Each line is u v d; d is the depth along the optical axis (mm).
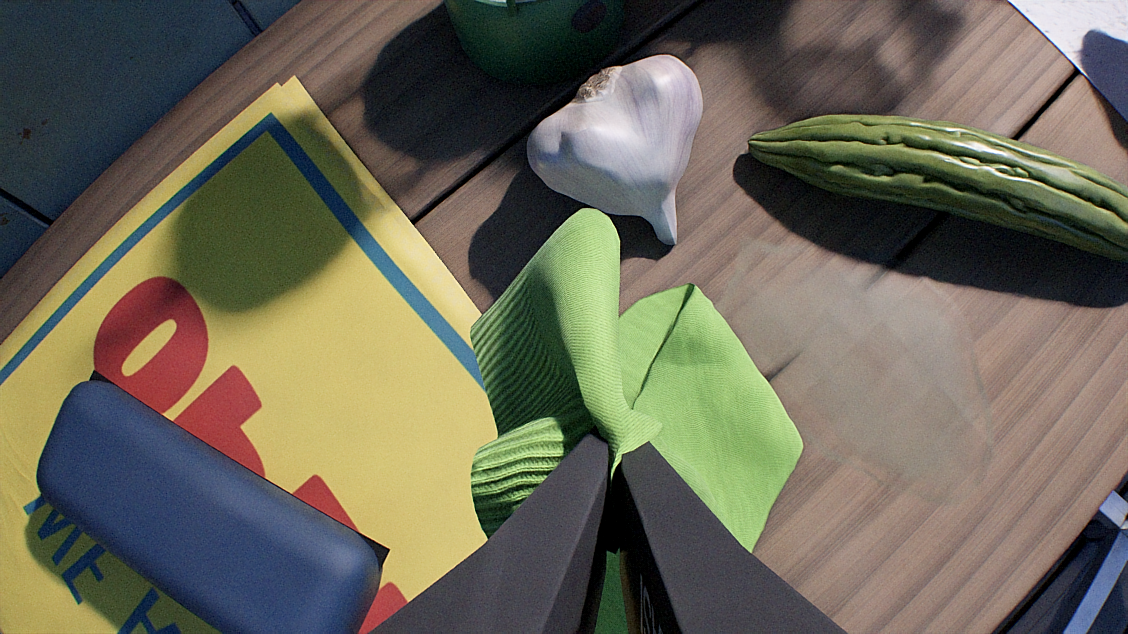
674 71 288
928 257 313
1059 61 325
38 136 332
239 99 373
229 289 346
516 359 148
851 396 305
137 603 319
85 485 293
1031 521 283
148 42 340
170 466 292
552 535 92
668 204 314
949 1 339
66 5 290
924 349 305
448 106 356
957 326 305
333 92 366
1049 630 1015
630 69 297
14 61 290
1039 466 287
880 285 313
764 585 80
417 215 348
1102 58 322
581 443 116
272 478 324
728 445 301
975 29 334
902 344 306
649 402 309
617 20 338
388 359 328
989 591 279
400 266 337
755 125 336
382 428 323
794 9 347
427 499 314
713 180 333
